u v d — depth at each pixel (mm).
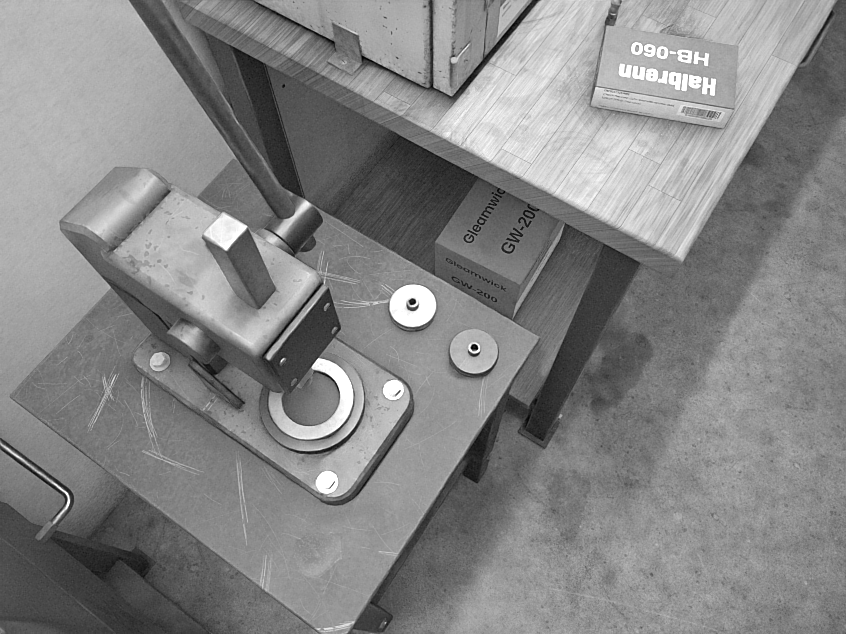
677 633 1456
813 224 1852
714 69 836
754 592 1486
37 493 1297
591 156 830
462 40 788
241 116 1176
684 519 1549
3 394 1088
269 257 586
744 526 1541
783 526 1540
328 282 948
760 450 1609
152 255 589
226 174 1023
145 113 1039
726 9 924
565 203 810
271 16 932
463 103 866
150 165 1105
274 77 1262
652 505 1563
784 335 1724
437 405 874
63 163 957
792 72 879
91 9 871
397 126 886
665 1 931
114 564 1381
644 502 1566
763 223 1856
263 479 840
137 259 587
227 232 486
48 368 903
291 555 804
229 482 839
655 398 1664
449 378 889
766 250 1823
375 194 1722
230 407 841
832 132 1974
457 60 790
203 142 1186
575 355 1161
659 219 793
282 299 570
